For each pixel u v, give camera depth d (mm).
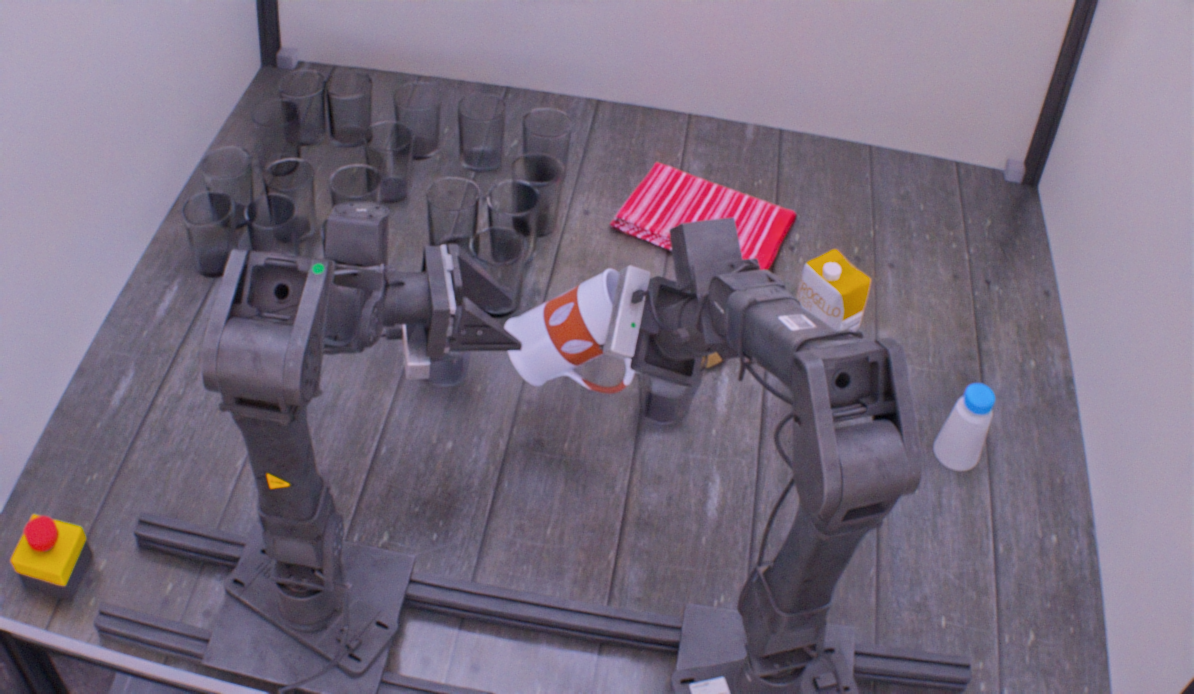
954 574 1369
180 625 1218
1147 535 1251
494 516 1393
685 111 1982
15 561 1223
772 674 1155
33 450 1400
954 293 1718
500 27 1927
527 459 1455
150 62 1569
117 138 1514
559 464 1453
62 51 1314
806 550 997
